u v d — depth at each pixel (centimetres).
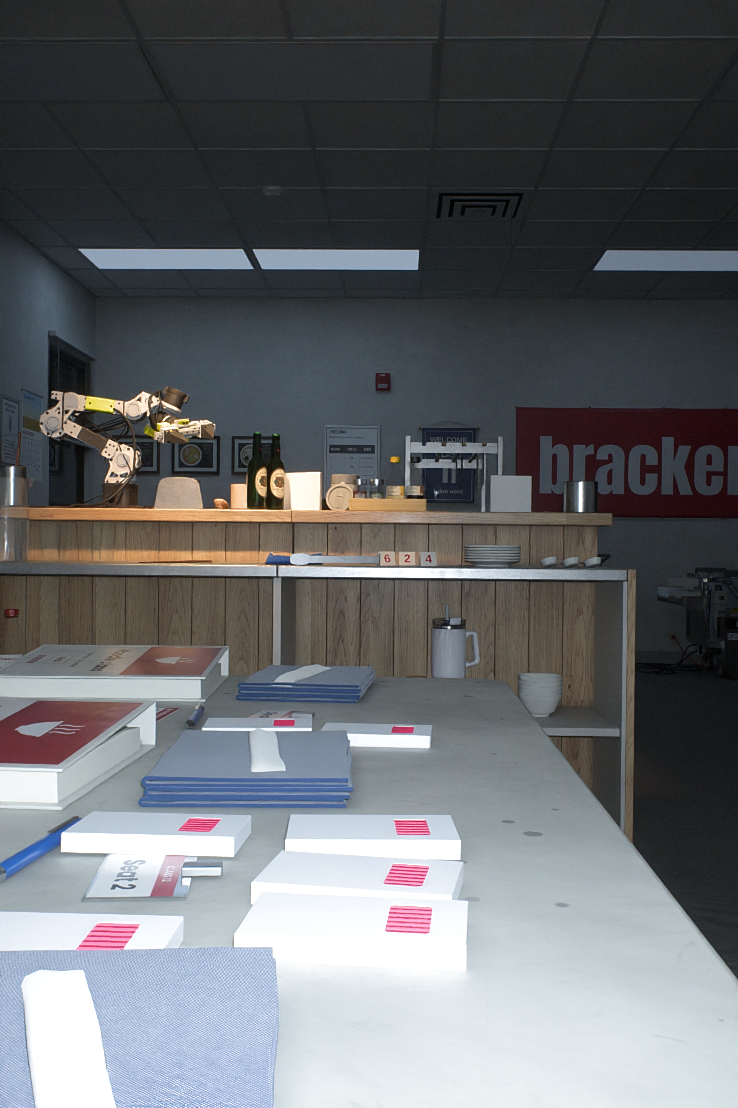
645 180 601.0
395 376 892.7
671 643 888.4
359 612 308.5
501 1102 41.6
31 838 77.8
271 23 424.0
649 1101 41.7
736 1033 47.7
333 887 63.0
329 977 53.4
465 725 128.5
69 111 512.8
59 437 317.5
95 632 310.6
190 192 629.6
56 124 529.0
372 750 112.3
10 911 62.4
